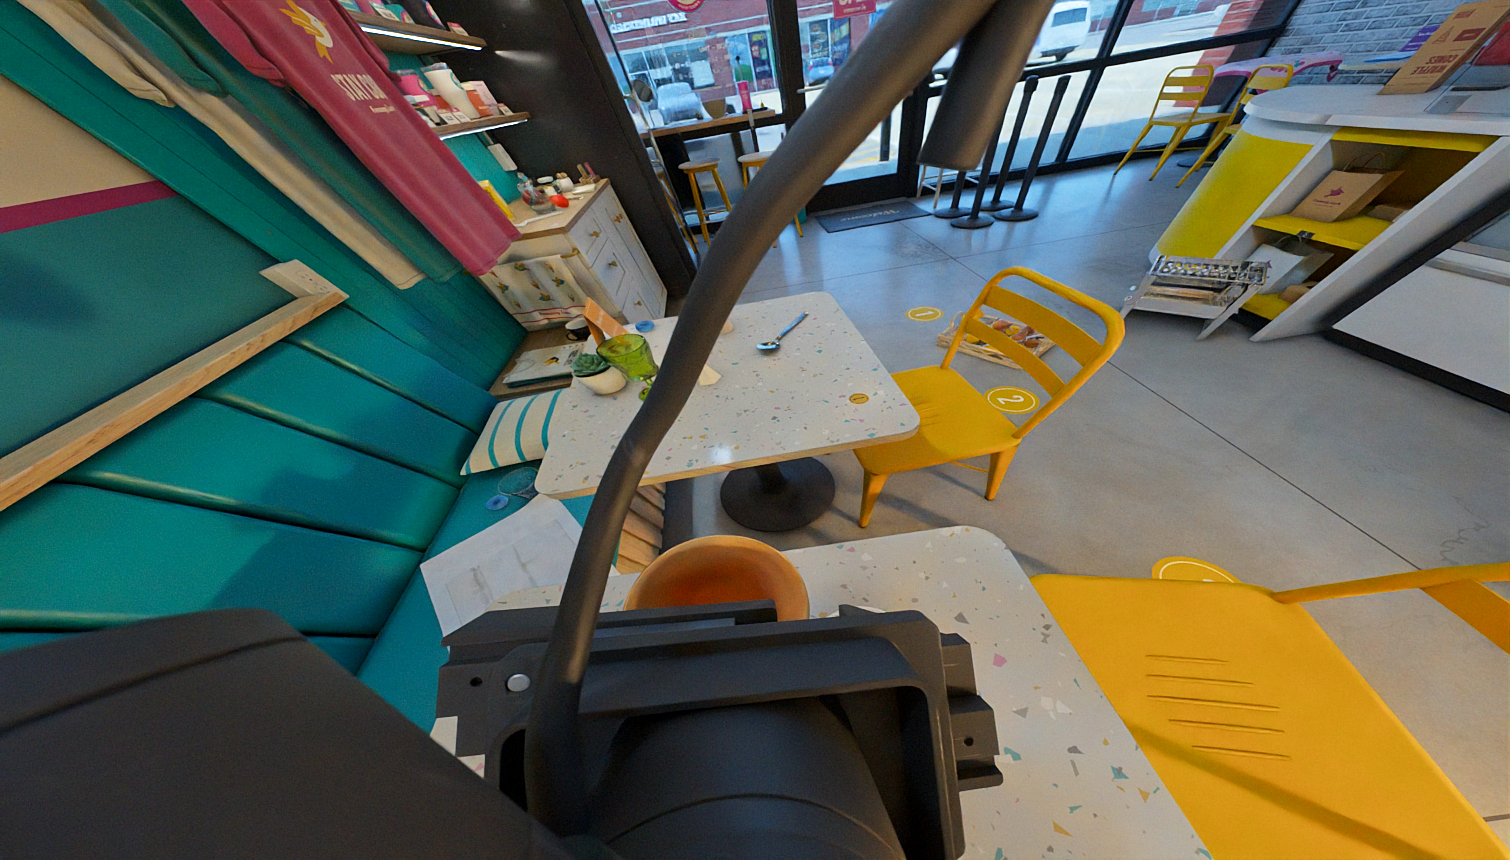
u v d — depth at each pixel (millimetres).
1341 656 522
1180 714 506
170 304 675
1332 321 1454
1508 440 1130
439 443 972
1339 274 1304
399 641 712
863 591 411
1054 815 277
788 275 2729
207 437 613
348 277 961
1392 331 1323
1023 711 322
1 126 563
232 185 786
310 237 902
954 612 384
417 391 967
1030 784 290
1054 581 639
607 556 75
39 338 545
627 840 50
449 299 1258
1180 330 1703
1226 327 1677
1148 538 1058
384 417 872
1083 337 685
